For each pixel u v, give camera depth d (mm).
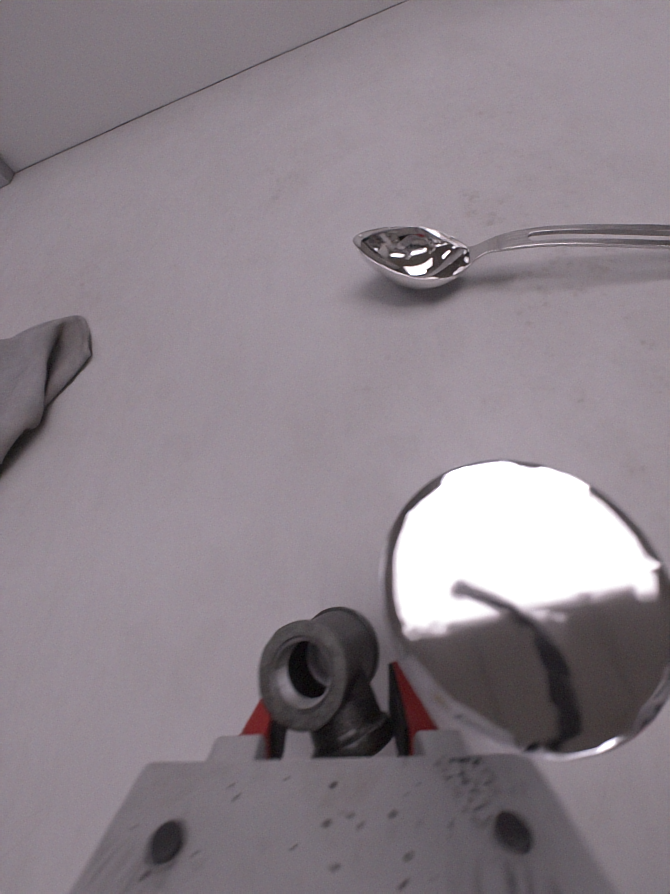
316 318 255
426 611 62
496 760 76
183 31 471
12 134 527
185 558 197
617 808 118
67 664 187
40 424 278
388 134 341
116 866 57
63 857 150
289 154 371
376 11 488
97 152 515
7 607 212
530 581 60
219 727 157
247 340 262
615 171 247
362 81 406
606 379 184
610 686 52
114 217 407
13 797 165
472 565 63
